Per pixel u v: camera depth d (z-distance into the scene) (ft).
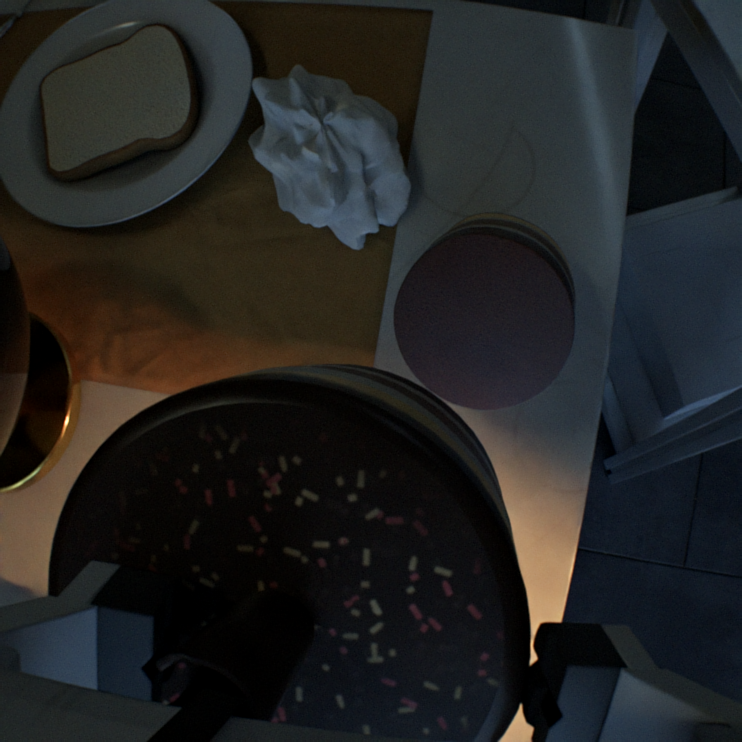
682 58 4.141
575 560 3.549
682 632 3.386
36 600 0.295
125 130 1.481
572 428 1.298
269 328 1.412
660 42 1.840
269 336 1.408
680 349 2.919
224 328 1.423
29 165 1.520
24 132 1.547
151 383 1.414
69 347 1.432
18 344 0.998
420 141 1.470
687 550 3.482
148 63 1.520
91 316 1.467
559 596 1.231
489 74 1.491
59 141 1.497
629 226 3.415
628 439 3.218
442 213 1.426
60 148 1.492
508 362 1.088
